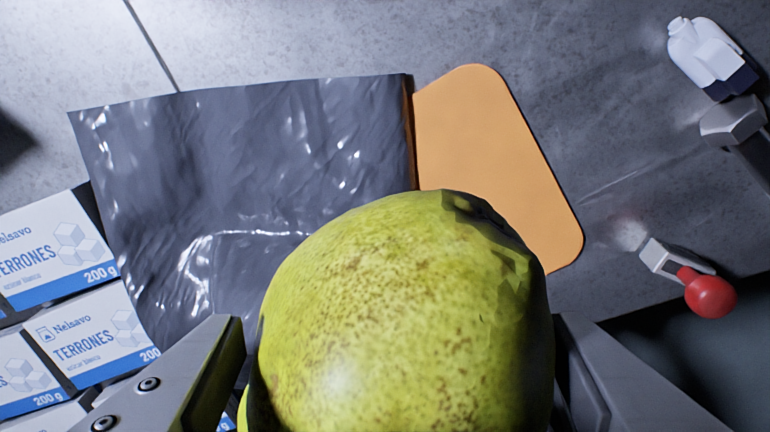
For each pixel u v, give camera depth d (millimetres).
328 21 374
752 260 427
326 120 383
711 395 1513
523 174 406
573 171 407
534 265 90
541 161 401
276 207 421
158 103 393
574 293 450
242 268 409
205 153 416
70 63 397
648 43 366
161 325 435
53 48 393
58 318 456
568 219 419
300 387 82
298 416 81
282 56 385
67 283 441
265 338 96
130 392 81
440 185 414
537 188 410
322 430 79
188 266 446
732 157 395
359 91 371
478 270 85
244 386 471
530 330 84
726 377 1485
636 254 432
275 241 431
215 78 395
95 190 416
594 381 84
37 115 415
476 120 392
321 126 384
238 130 392
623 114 387
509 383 80
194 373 85
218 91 387
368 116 379
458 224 90
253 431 93
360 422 76
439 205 95
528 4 361
